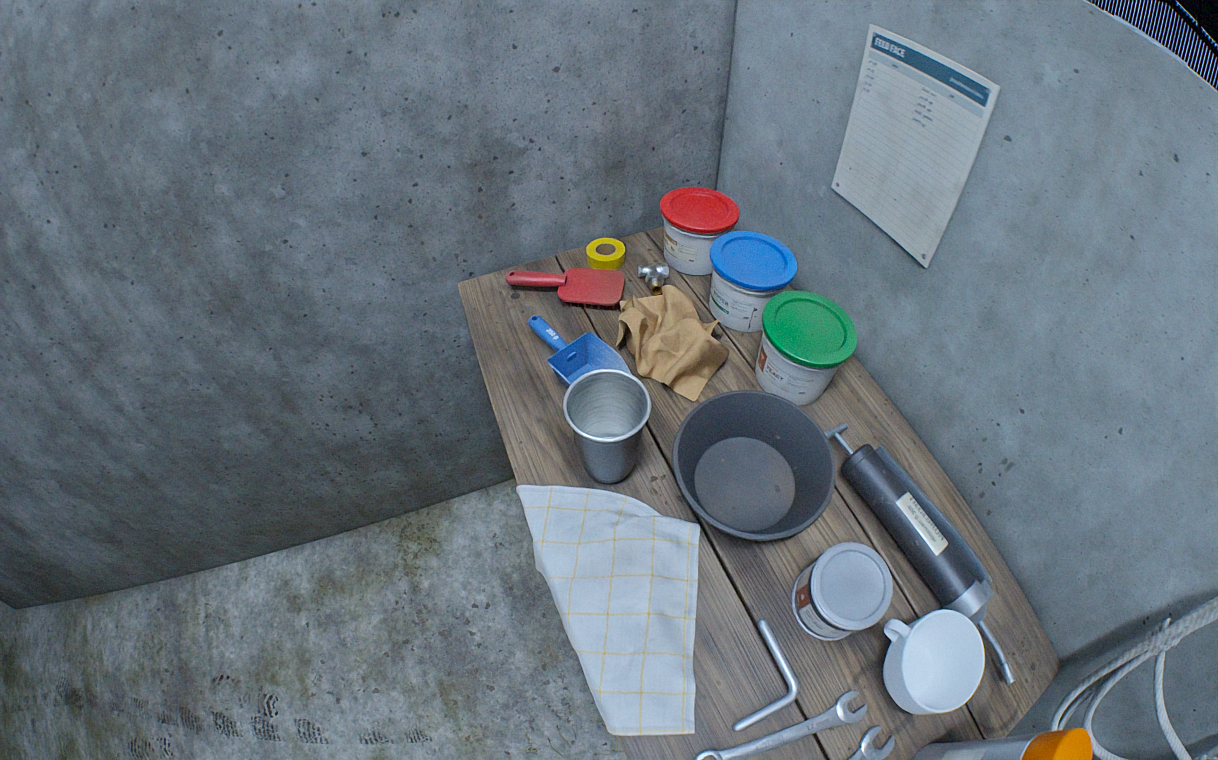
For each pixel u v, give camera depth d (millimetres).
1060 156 318
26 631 798
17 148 283
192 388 797
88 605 1033
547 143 794
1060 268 364
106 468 785
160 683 940
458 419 1235
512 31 623
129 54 348
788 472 621
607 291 824
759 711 424
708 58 772
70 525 811
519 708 1096
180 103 453
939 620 421
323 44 515
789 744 401
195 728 876
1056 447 412
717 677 461
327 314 849
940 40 397
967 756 277
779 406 620
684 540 565
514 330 802
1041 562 443
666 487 619
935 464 618
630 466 591
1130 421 303
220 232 629
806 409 691
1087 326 345
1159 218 225
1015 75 328
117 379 674
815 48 592
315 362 913
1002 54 330
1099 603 338
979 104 387
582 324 808
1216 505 180
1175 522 237
